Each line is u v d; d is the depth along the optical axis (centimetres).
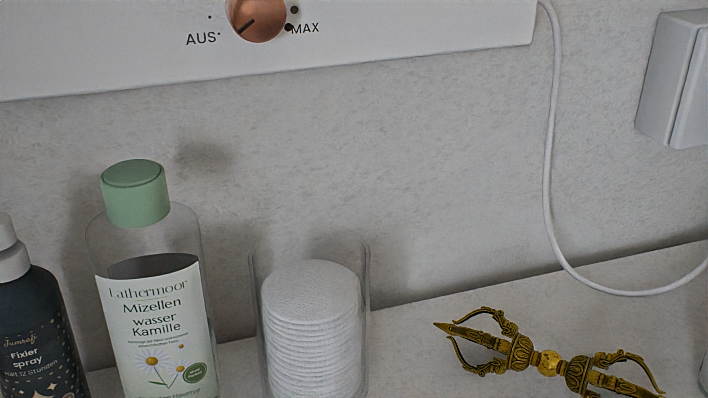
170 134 39.0
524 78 44.7
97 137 37.7
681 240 57.8
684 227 57.1
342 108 41.6
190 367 36.7
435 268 50.5
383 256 48.4
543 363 39.9
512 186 48.9
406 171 45.4
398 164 44.9
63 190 38.6
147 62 32.1
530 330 45.5
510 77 44.3
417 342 44.6
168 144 39.2
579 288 49.5
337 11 33.8
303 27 33.7
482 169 47.3
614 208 53.3
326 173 43.5
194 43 32.4
